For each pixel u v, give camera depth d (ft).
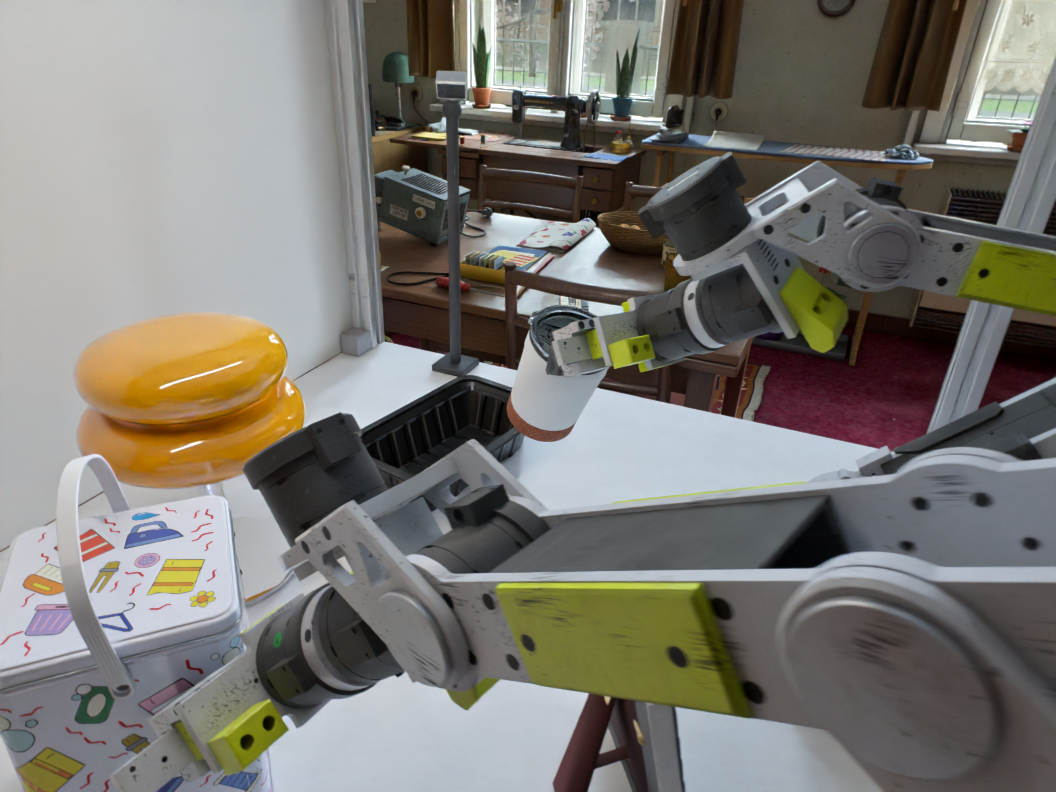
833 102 10.957
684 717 2.098
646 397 6.219
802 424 9.156
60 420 2.731
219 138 3.121
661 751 1.371
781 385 10.124
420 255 6.448
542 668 0.808
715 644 0.632
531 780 1.911
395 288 5.661
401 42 13.296
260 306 3.551
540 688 2.169
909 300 11.638
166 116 2.869
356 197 3.899
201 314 2.325
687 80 10.851
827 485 0.742
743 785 1.922
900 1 9.490
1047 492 0.607
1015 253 1.591
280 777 1.899
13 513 2.647
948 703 0.485
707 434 3.532
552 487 3.090
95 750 1.502
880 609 0.495
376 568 1.009
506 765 1.946
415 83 13.506
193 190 3.054
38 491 2.714
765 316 1.726
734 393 7.323
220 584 1.563
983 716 0.473
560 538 0.930
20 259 2.479
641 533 0.832
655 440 3.465
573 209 7.864
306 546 1.100
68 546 1.363
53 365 2.661
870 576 0.511
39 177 2.481
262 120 3.319
